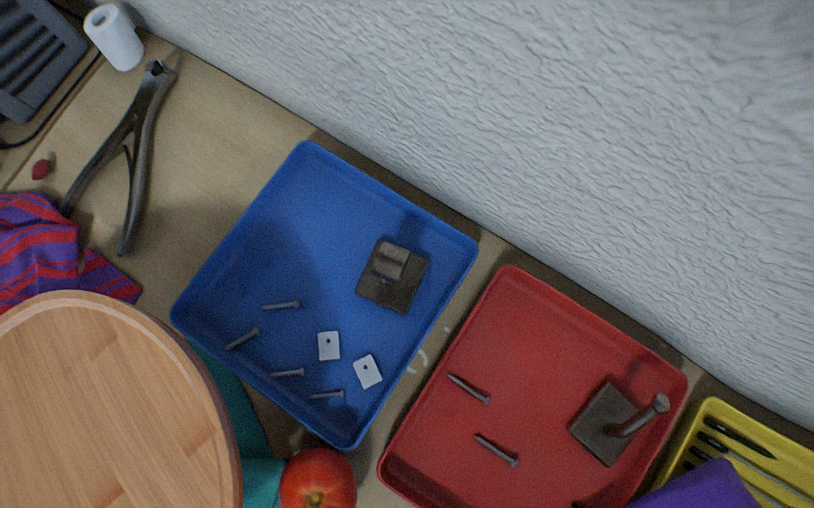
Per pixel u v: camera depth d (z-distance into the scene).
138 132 0.435
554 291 0.367
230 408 0.372
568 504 0.344
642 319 0.373
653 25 0.141
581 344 0.378
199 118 0.457
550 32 0.180
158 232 0.427
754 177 0.166
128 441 0.256
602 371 0.371
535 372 0.374
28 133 0.494
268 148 0.444
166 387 0.264
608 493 0.343
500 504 0.349
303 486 0.311
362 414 0.372
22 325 0.278
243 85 0.464
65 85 0.509
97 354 0.271
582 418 0.351
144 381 0.266
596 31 0.163
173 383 0.265
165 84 0.452
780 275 0.205
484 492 0.352
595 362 0.374
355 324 0.392
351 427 0.370
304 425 0.349
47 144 0.464
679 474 0.342
